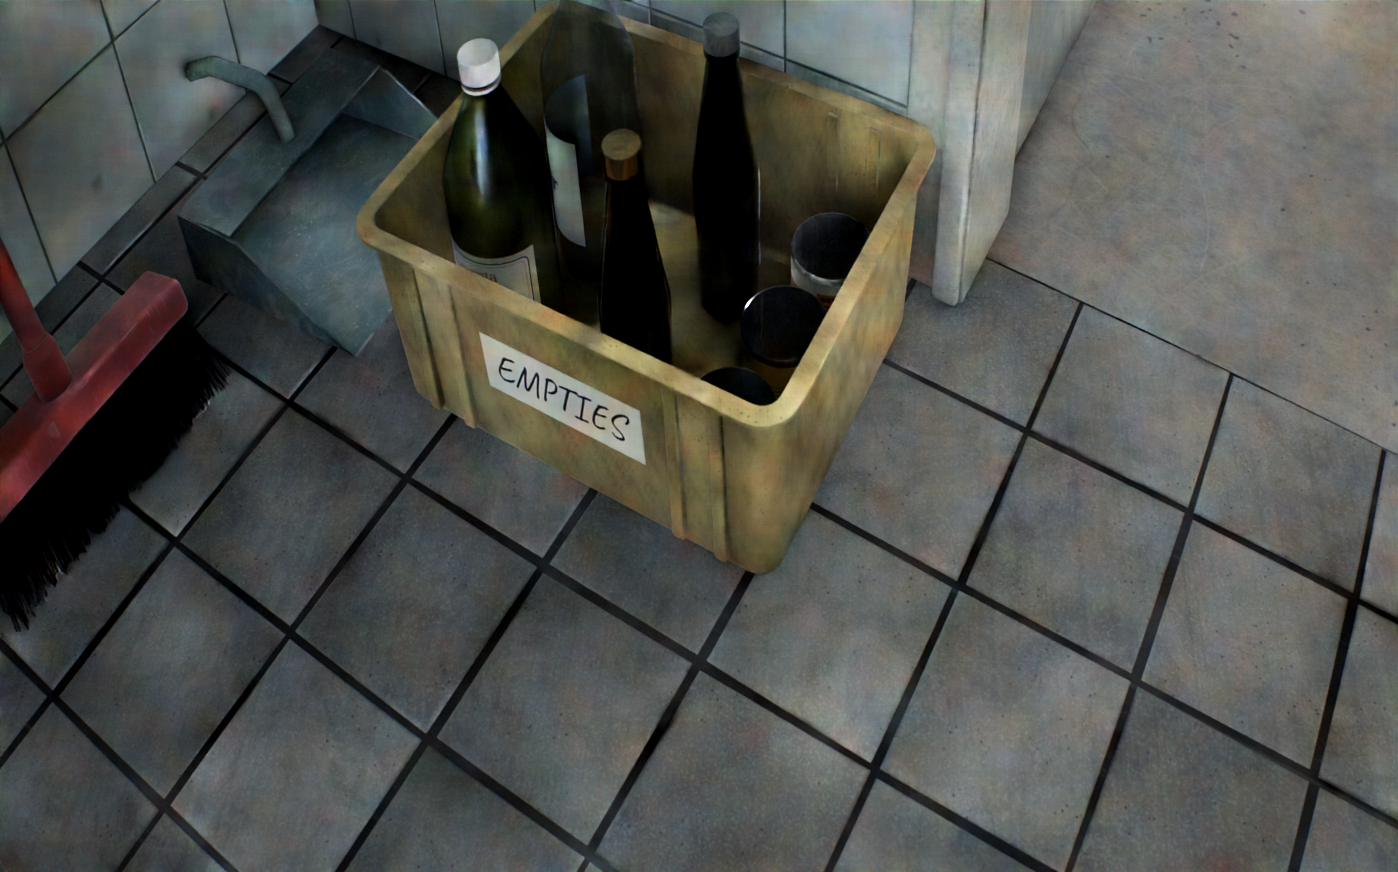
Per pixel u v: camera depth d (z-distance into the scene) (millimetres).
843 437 1096
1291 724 925
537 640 1007
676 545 1053
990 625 992
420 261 1014
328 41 1509
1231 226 1243
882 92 1114
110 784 942
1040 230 1249
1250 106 1357
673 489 1007
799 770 930
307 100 1313
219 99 1420
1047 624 990
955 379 1141
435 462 1116
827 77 1142
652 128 1233
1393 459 1063
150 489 1114
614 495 1071
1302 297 1182
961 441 1100
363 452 1129
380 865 901
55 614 1038
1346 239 1228
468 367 1081
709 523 1018
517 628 1014
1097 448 1087
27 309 986
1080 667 965
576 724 962
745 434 928
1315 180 1282
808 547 1044
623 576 1038
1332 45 1424
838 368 1018
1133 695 950
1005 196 1233
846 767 929
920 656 982
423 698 979
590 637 1006
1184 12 1465
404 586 1040
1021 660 972
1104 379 1133
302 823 921
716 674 982
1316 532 1023
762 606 1014
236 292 1243
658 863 894
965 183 1107
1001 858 882
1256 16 1459
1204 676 955
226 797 934
